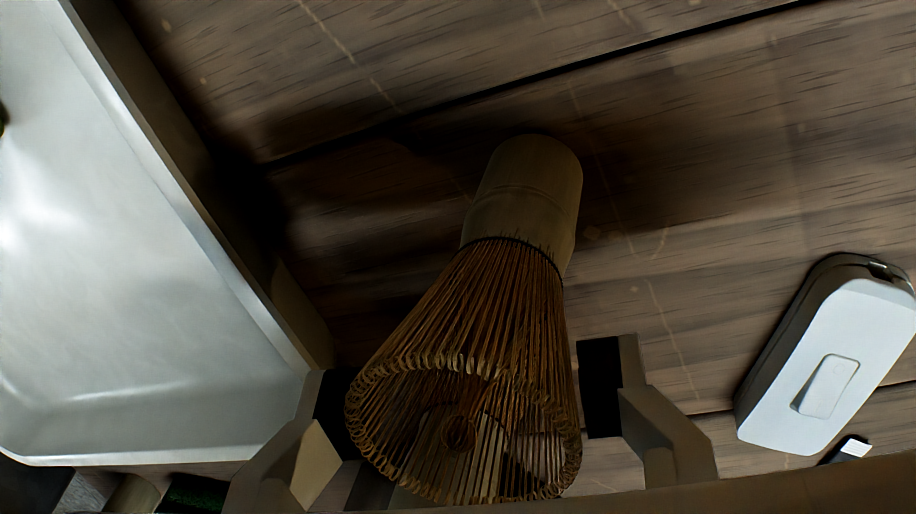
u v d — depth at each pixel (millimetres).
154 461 345
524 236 180
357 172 247
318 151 248
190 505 409
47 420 414
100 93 202
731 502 110
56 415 412
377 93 225
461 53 210
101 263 311
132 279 312
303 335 272
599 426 155
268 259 266
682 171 215
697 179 216
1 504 456
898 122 185
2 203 305
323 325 291
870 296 206
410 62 216
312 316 284
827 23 175
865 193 202
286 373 322
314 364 261
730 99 197
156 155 212
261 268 259
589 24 194
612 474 319
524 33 201
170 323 325
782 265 227
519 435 321
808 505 105
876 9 168
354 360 312
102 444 365
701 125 204
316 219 266
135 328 336
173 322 324
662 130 209
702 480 122
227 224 247
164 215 280
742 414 255
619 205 229
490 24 202
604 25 193
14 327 372
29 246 319
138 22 229
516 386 131
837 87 185
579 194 215
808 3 176
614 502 117
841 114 189
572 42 199
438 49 211
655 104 204
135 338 342
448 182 240
